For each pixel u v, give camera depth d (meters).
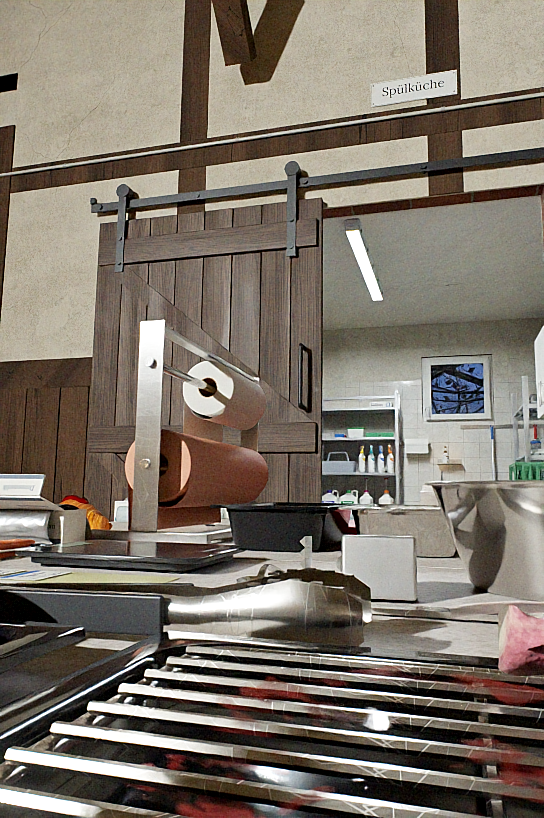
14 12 3.348
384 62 2.714
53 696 0.193
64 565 0.687
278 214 2.709
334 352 6.781
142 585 0.373
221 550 0.697
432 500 5.920
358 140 2.694
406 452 6.298
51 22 3.267
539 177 2.463
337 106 2.747
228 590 0.369
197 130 2.925
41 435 2.935
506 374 6.256
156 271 2.839
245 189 2.771
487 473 6.177
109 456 2.755
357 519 0.856
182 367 2.735
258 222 2.731
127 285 2.850
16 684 0.268
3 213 3.167
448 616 0.412
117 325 2.855
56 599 0.349
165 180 2.940
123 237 2.884
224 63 2.939
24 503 0.867
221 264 2.751
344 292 5.552
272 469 2.558
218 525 1.536
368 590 0.356
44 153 3.160
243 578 0.554
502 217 4.007
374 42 2.740
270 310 2.657
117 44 3.128
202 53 2.977
